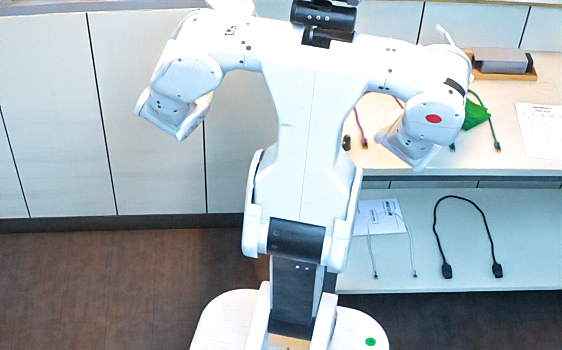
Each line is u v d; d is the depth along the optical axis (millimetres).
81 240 3028
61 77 2474
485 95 2282
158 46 2394
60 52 2397
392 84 1491
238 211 2996
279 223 1812
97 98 2548
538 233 2742
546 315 2839
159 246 3012
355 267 2657
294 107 1578
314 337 2164
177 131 1820
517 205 2814
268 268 2955
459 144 2166
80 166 2788
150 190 2895
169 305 2864
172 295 2888
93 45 2381
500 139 2179
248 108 2602
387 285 2617
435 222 2758
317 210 1751
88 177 2833
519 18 2319
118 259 2978
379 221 2765
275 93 1566
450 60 1509
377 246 2707
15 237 3038
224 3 1885
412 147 1680
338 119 1574
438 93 1483
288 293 2043
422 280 2628
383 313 2845
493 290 2626
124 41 2374
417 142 1658
